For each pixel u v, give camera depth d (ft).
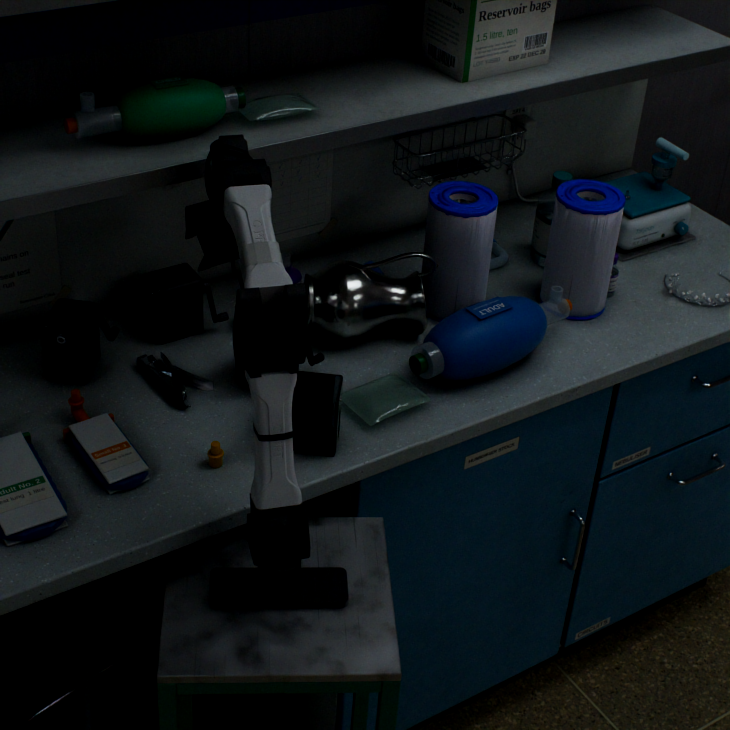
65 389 6.655
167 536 5.736
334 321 6.929
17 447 6.084
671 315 7.591
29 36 6.292
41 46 6.353
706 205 10.164
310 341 7.160
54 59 6.427
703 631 9.305
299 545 5.666
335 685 5.403
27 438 6.203
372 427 6.500
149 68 6.754
